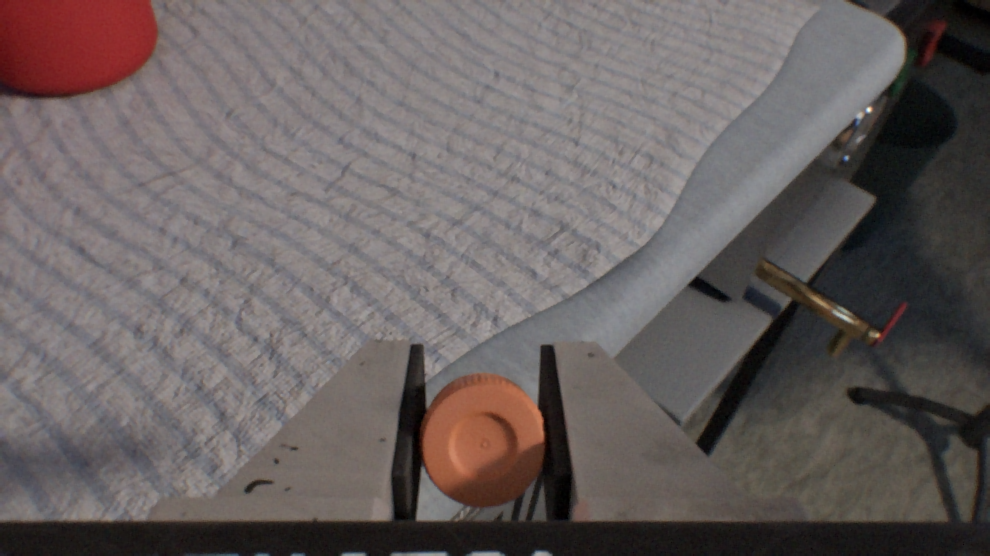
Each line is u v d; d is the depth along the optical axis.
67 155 0.297
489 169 0.310
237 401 0.233
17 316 0.247
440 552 0.057
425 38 0.367
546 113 0.337
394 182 0.301
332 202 0.291
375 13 0.378
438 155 0.313
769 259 0.660
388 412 0.100
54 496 0.209
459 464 0.097
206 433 0.225
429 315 0.259
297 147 0.310
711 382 0.618
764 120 0.347
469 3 0.390
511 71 0.355
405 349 0.114
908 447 1.311
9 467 0.214
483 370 0.248
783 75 0.372
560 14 0.391
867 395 1.339
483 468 0.097
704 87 0.358
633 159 0.320
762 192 0.325
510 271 0.275
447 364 0.248
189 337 0.247
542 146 0.322
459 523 0.059
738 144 0.335
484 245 0.283
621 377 0.108
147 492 0.211
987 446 1.200
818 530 0.059
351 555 0.056
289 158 0.305
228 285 0.262
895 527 0.060
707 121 0.341
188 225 0.278
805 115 0.352
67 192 0.284
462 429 0.097
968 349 1.461
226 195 0.289
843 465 1.279
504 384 0.100
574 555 0.057
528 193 0.303
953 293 1.553
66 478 0.213
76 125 0.308
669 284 0.288
